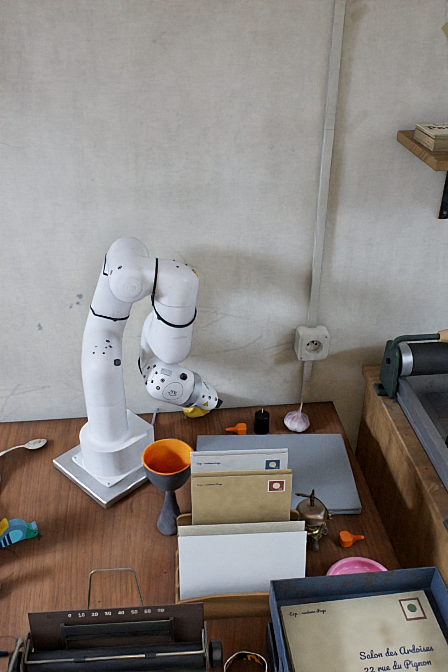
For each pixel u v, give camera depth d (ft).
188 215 4.333
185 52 3.795
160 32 3.722
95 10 3.623
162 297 3.863
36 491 4.389
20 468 4.576
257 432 4.895
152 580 3.791
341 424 5.019
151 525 4.146
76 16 3.628
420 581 3.310
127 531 4.103
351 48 3.887
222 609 3.528
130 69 3.810
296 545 3.487
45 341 4.718
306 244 4.546
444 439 4.222
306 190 4.335
